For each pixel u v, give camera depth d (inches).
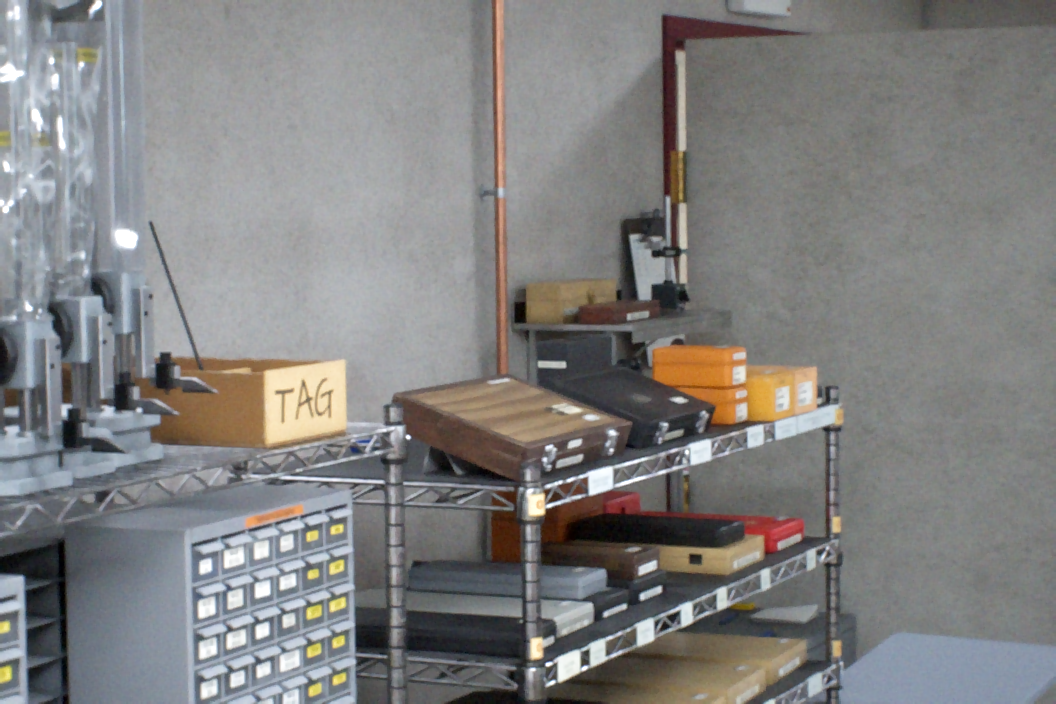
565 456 131.38
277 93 158.44
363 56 168.29
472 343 183.74
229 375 113.38
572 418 135.63
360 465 135.09
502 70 183.34
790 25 244.33
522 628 125.98
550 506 126.69
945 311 208.18
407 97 174.00
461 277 181.94
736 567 154.43
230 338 154.03
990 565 207.96
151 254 146.14
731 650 165.06
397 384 173.50
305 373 115.58
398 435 122.12
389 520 122.58
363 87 168.38
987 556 208.02
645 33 211.82
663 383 151.37
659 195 215.28
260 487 123.33
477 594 141.19
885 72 209.10
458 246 181.42
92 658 111.32
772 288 215.10
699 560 153.88
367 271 169.36
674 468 141.63
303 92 161.32
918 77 207.82
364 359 169.22
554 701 144.76
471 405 132.02
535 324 188.64
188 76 149.27
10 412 108.40
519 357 190.94
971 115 205.98
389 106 171.69
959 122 206.49
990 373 206.79
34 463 98.70
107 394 102.74
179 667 109.45
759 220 215.20
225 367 121.66
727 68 215.56
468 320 183.09
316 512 119.99
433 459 131.84
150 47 145.63
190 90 149.50
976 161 206.06
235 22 153.84
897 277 209.88
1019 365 205.62
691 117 217.42
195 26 149.85
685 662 161.45
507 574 139.75
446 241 179.70
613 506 168.04
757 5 230.90
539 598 125.73
